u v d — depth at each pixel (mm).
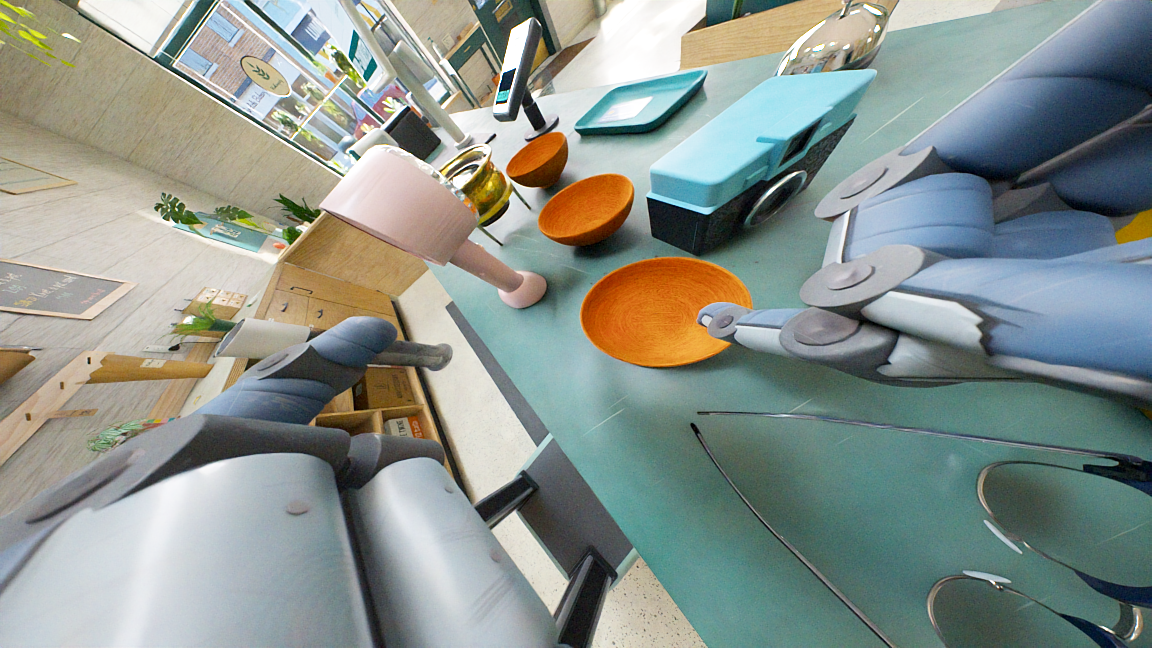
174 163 2533
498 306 312
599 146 360
